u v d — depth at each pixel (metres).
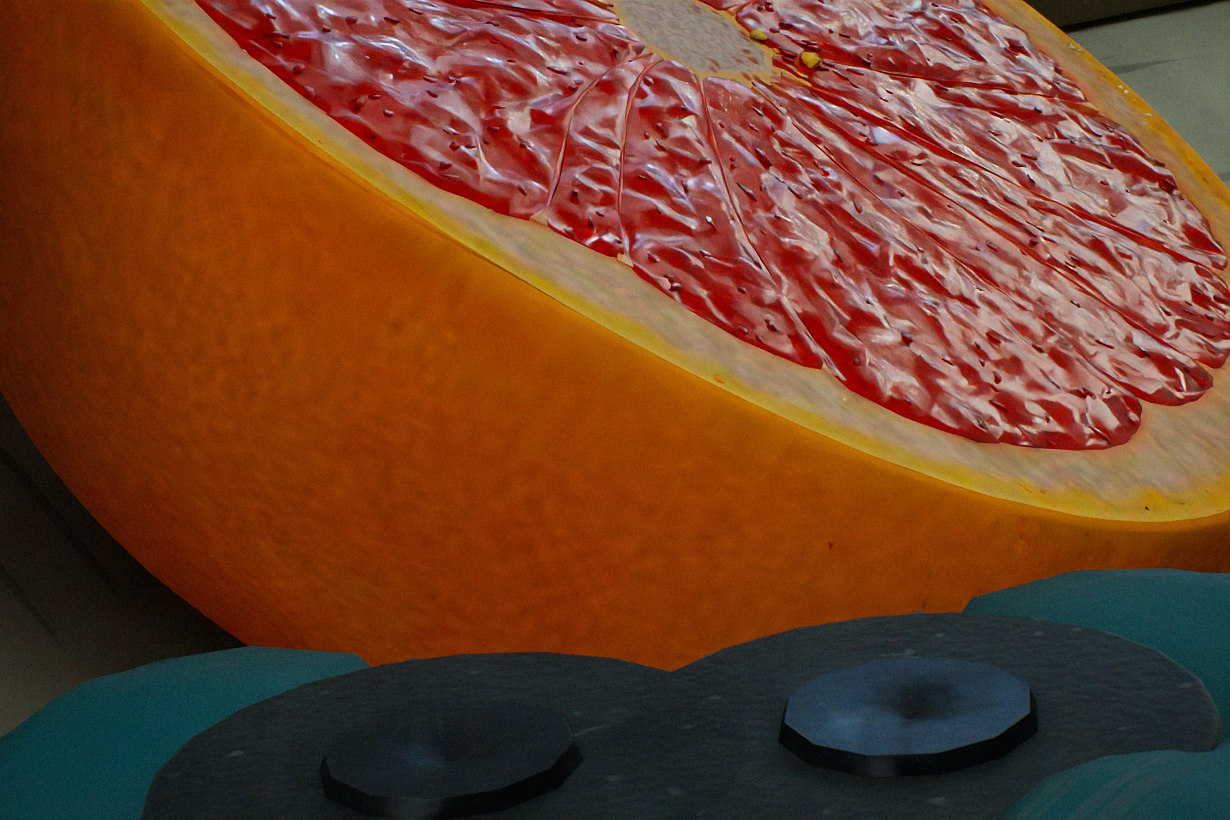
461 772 0.083
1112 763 0.080
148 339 0.210
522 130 0.217
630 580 0.207
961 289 0.230
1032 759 0.082
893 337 0.218
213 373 0.208
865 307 0.220
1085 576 0.097
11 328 0.221
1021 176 0.255
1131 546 0.214
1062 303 0.238
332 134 0.202
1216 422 0.234
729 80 0.241
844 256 0.225
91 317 0.212
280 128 0.200
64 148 0.209
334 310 0.202
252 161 0.201
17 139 0.212
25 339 0.220
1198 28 0.408
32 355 0.220
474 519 0.206
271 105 0.201
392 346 0.202
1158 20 0.405
